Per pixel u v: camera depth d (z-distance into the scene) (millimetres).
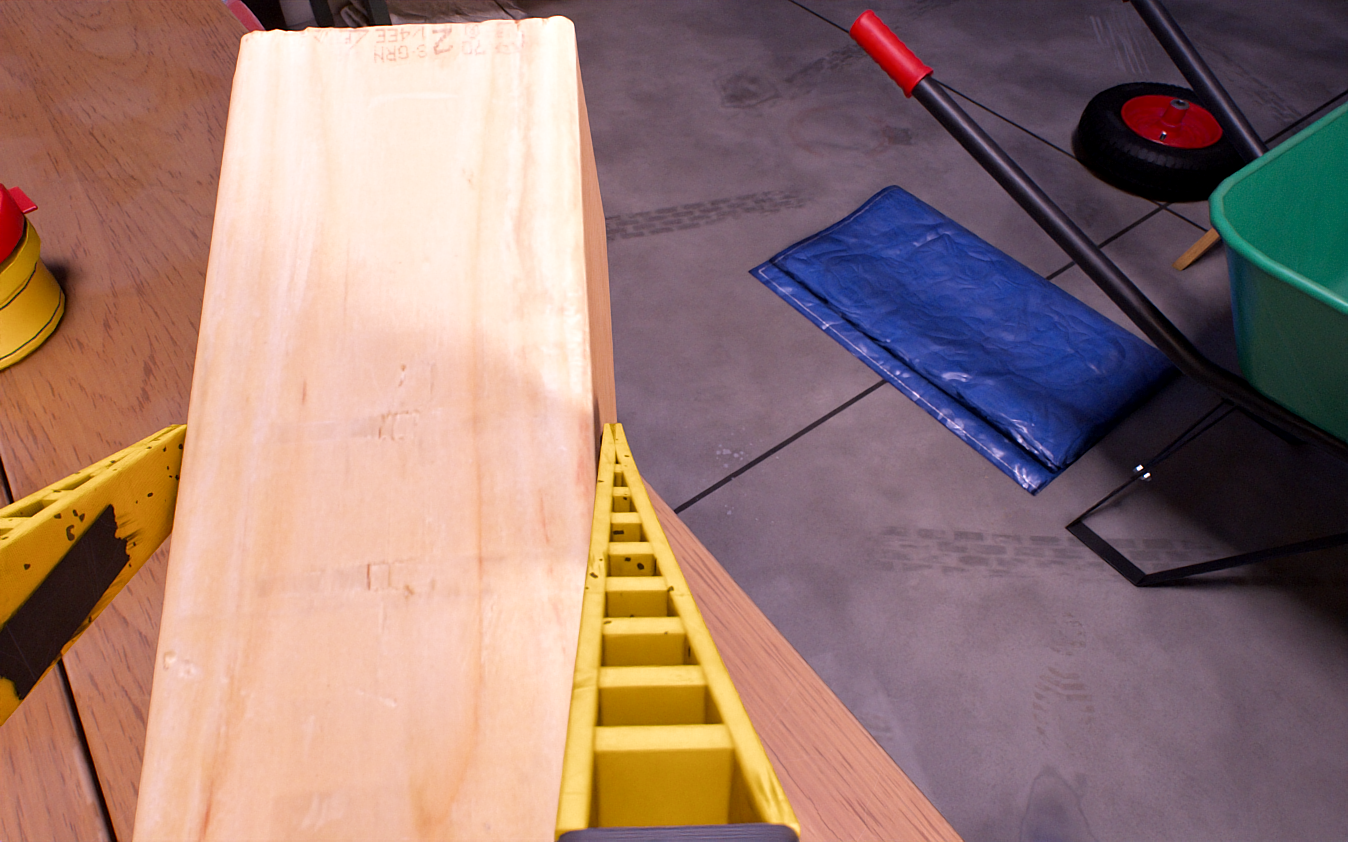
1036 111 2066
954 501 1318
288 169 187
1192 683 1134
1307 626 1192
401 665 150
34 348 393
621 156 1908
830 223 1765
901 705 1107
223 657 150
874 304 1586
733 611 316
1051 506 1315
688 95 2084
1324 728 1098
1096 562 1252
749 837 74
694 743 85
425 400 168
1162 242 1745
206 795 142
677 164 1892
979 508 1310
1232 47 2298
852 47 2258
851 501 1314
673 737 86
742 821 84
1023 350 1512
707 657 99
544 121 192
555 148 190
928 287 1625
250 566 156
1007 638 1171
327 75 197
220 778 143
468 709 147
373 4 1842
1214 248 1735
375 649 151
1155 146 1755
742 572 1230
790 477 1341
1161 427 1423
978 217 1788
